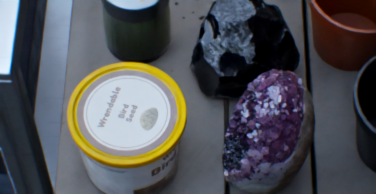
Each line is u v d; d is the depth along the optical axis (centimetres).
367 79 101.4
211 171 105.1
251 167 95.8
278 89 93.1
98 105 96.7
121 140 94.7
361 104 103.3
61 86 180.4
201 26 105.8
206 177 104.8
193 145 106.7
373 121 108.0
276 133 93.1
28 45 172.9
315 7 103.3
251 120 102.0
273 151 94.1
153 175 98.1
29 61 171.3
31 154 123.6
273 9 106.0
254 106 94.2
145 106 96.6
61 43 185.2
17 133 118.9
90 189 104.0
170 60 112.3
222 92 107.5
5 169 160.5
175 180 104.6
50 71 182.0
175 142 94.6
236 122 103.5
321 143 106.9
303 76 111.3
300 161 96.4
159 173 98.6
